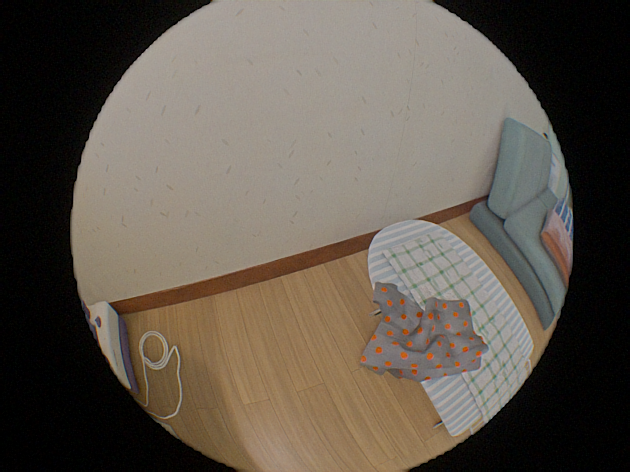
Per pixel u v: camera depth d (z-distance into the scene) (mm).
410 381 514
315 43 332
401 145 586
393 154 598
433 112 542
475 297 469
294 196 569
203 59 273
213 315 634
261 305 675
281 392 494
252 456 325
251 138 427
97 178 286
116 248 419
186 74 278
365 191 653
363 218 729
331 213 659
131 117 267
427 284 498
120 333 446
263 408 455
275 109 405
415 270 527
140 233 438
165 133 335
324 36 325
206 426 372
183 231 497
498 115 642
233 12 219
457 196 886
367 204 693
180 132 350
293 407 466
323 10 276
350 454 357
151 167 362
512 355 333
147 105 275
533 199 888
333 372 543
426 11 288
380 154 582
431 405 448
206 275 624
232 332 604
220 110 360
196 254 559
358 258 816
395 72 426
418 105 511
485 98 559
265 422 424
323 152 516
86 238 333
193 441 298
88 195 285
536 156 678
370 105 472
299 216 620
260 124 414
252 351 571
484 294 471
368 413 454
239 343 583
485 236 895
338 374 539
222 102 351
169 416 342
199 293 654
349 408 468
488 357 351
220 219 523
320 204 620
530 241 649
